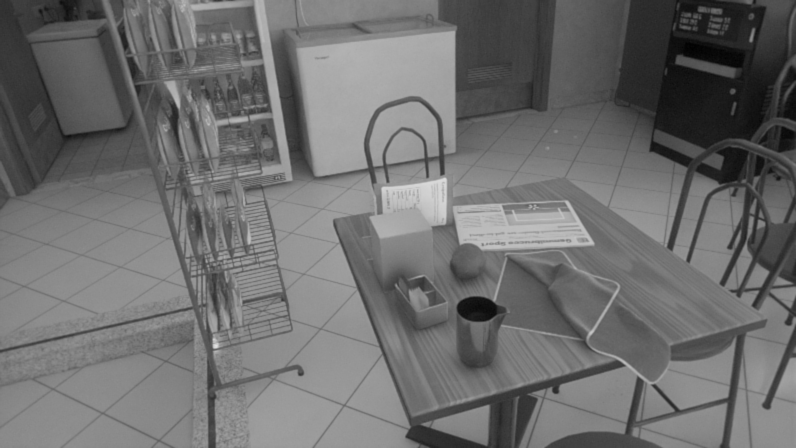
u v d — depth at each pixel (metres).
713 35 2.982
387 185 1.252
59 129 4.342
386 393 1.846
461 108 4.403
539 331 0.985
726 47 2.921
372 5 3.710
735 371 1.447
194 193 3.266
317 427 1.733
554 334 0.976
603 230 1.297
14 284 2.574
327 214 3.057
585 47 4.402
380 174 3.526
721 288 1.073
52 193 3.522
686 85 3.227
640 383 1.378
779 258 1.273
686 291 1.070
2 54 3.473
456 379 0.892
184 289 2.464
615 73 4.603
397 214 1.135
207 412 1.811
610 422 1.692
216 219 1.807
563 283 1.078
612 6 4.314
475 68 4.281
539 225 1.324
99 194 3.471
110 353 2.255
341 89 3.235
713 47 3.135
